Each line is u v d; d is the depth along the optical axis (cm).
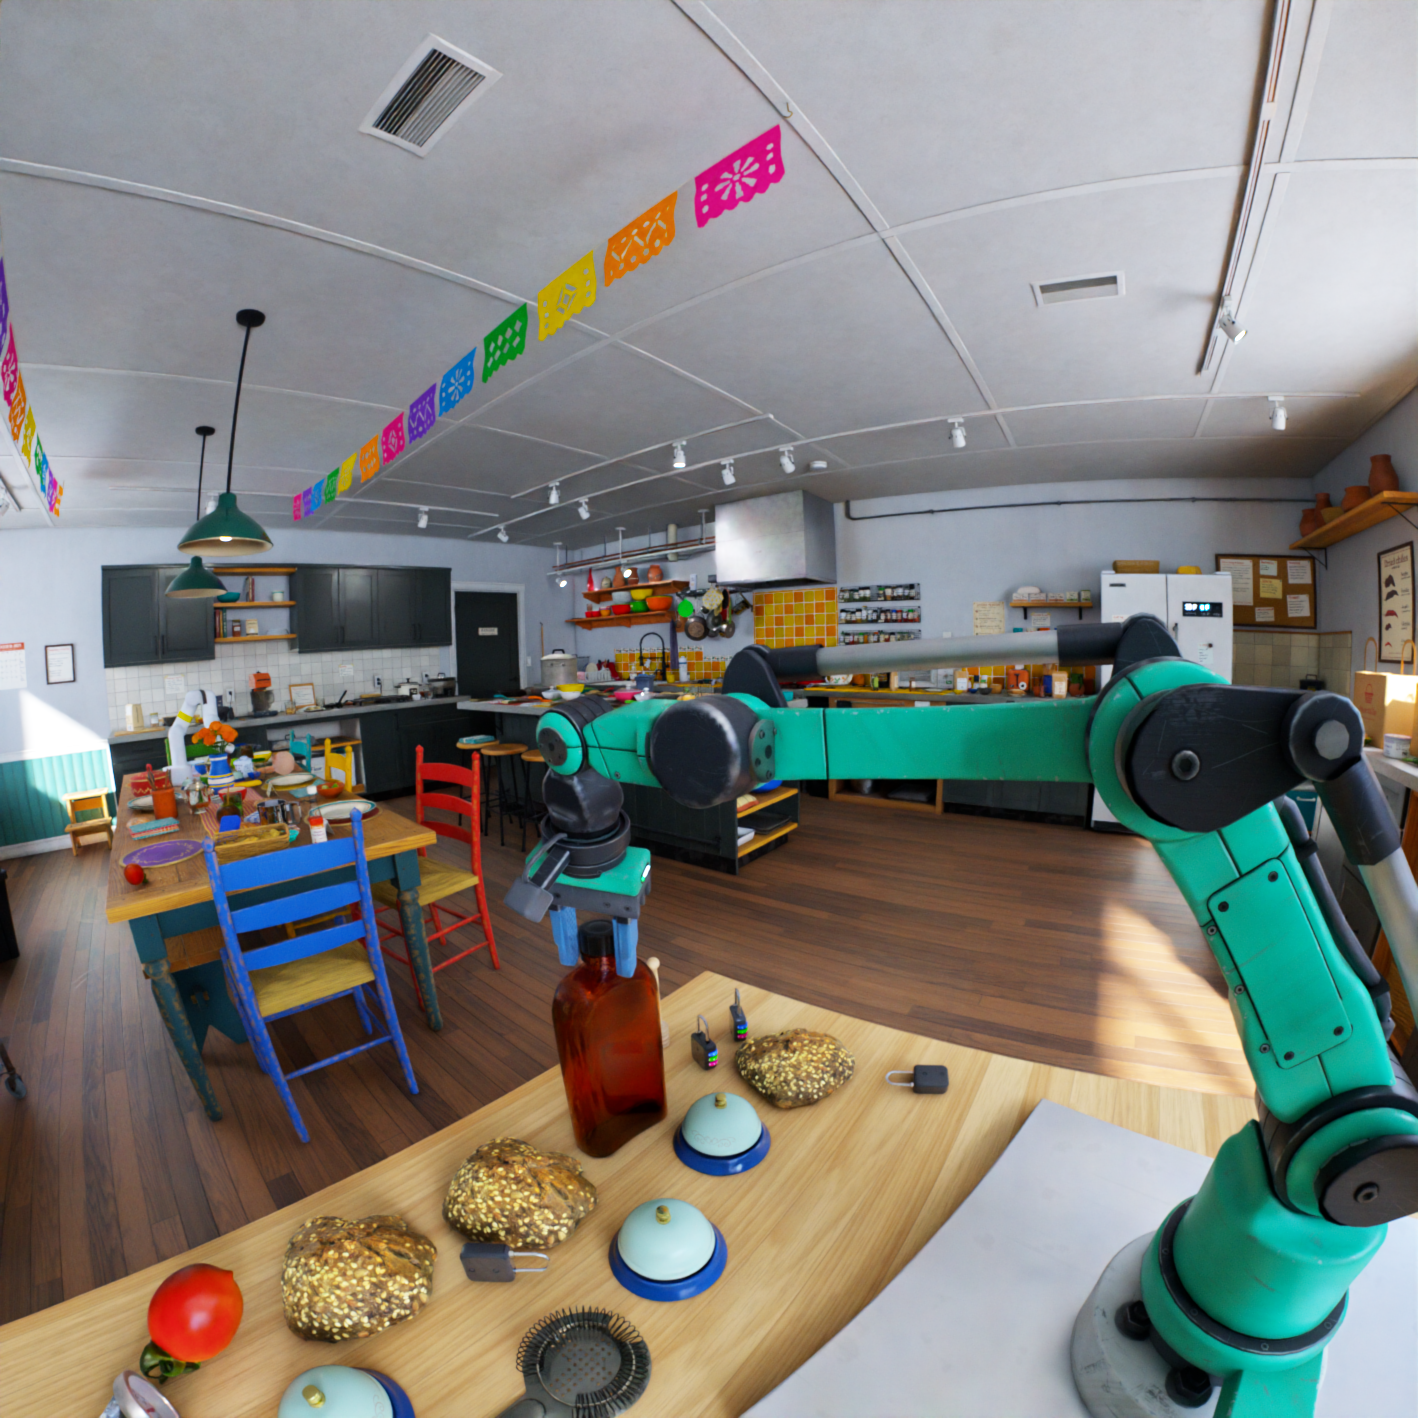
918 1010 188.4
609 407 290.5
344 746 512.5
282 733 463.5
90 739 319.4
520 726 439.9
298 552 463.1
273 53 54.3
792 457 359.0
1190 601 297.7
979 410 282.2
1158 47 54.0
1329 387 162.5
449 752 551.8
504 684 672.3
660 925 268.9
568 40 71.0
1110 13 50.4
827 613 540.7
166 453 231.8
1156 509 356.5
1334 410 180.0
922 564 481.0
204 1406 12.8
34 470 189.1
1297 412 195.7
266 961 113.7
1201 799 14.1
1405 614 173.0
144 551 345.4
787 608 565.3
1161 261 125.7
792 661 30.8
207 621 377.4
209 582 226.7
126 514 304.0
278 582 450.6
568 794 34.5
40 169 50.4
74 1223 61.7
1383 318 104.5
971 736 23.0
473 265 151.0
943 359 227.5
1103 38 56.8
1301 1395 7.8
